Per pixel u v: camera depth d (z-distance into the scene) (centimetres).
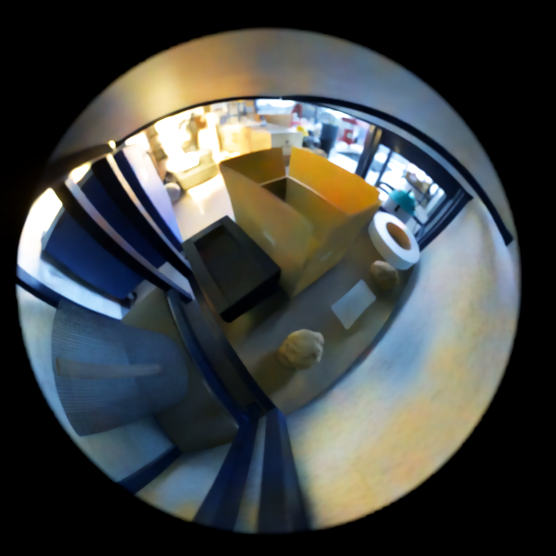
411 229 95.1
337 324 44.5
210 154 104.2
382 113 7.2
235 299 34.4
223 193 108.8
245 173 39.4
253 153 35.3
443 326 15.9
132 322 44.2
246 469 11.9
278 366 39.7
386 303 46.5
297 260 28.7
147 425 24.7
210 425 29.8
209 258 44.8
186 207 104.0
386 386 20.4
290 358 33.9
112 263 40.3
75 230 16.1
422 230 70.7
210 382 38.5
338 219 41.6
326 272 52.6
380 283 45.8
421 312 29.5
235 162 34.9
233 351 43.4
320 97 12.2
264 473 8.5
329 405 30.3
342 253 45.5
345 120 149.6
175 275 76.0
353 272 52.5
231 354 42.9
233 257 44.7
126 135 7.7
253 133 97.9
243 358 40.8
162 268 78.4
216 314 46.7
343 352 40.4
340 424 19.7
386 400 16.6
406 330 31.3
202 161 106.4
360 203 31.4
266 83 6.5
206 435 27.6
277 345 42.5
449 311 16.2
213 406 33.4
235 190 32.8
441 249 36.1
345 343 41.6
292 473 8.2
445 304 19.2
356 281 50.8
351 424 17.5
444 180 23.3
